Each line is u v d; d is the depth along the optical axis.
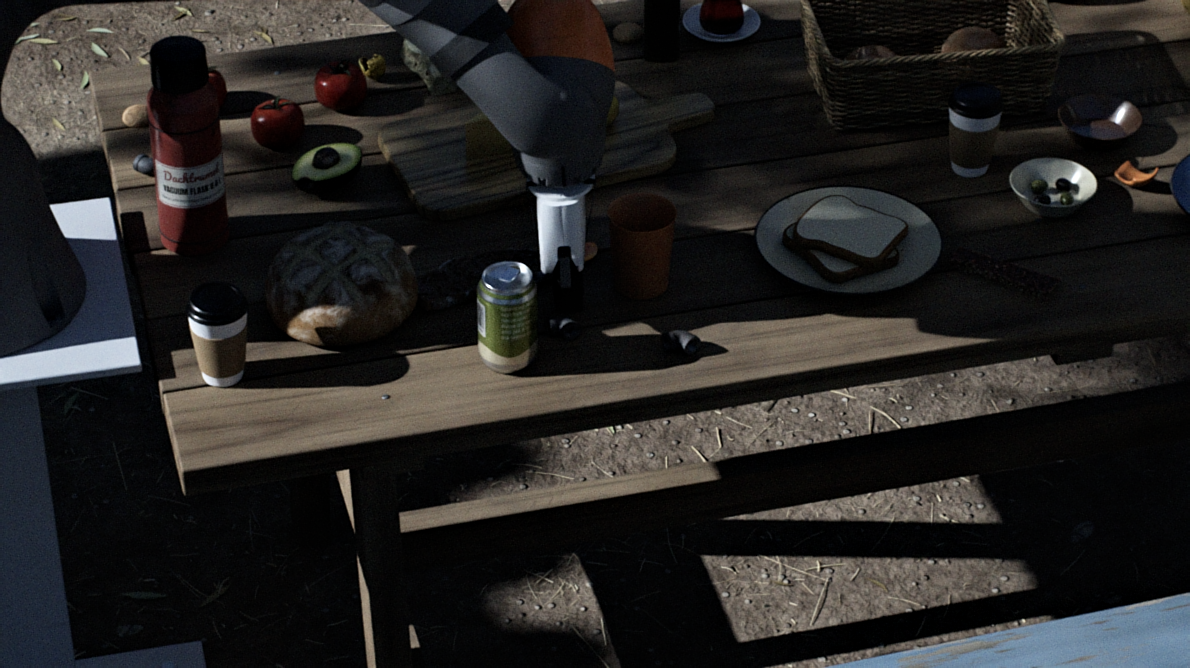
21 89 5.085
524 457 4.294
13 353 3.199
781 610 4.029
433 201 3.447
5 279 3.168
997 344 3.274
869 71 3.541
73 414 4.365
